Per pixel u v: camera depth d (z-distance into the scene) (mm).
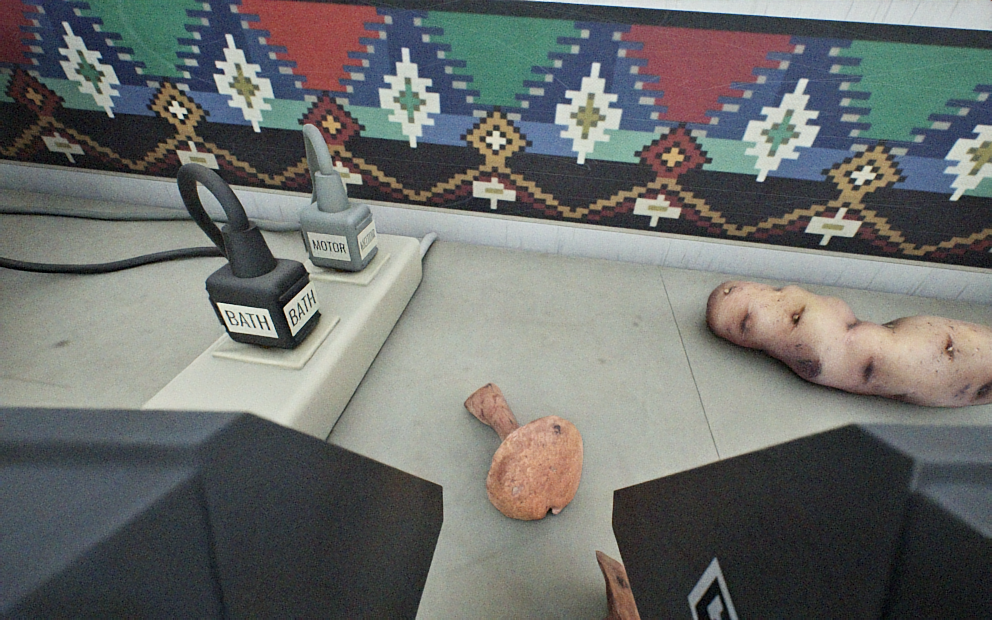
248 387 140
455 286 256
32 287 231
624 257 299
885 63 212
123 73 272
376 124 268
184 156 303
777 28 210
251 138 287
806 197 256
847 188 250
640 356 212
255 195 314
